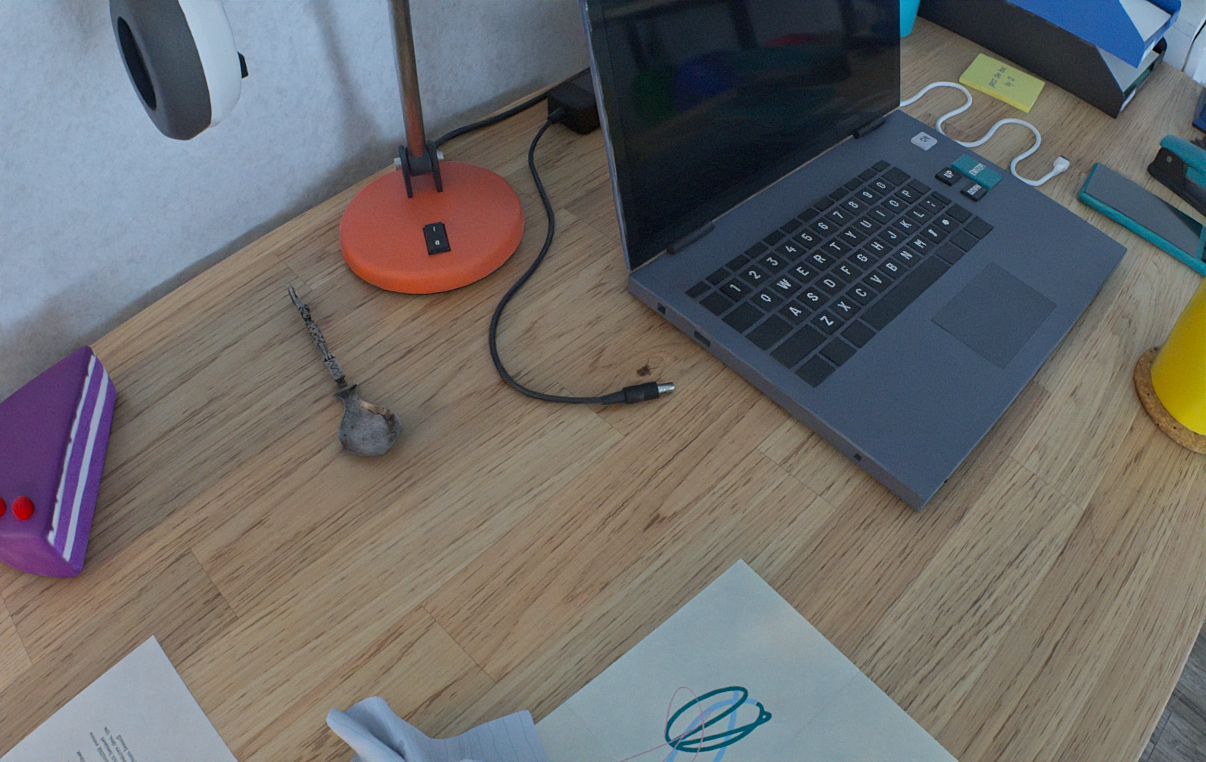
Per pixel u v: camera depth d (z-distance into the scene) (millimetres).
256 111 529
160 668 373
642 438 472
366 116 606
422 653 389
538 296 540
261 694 370
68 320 502
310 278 547
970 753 360
